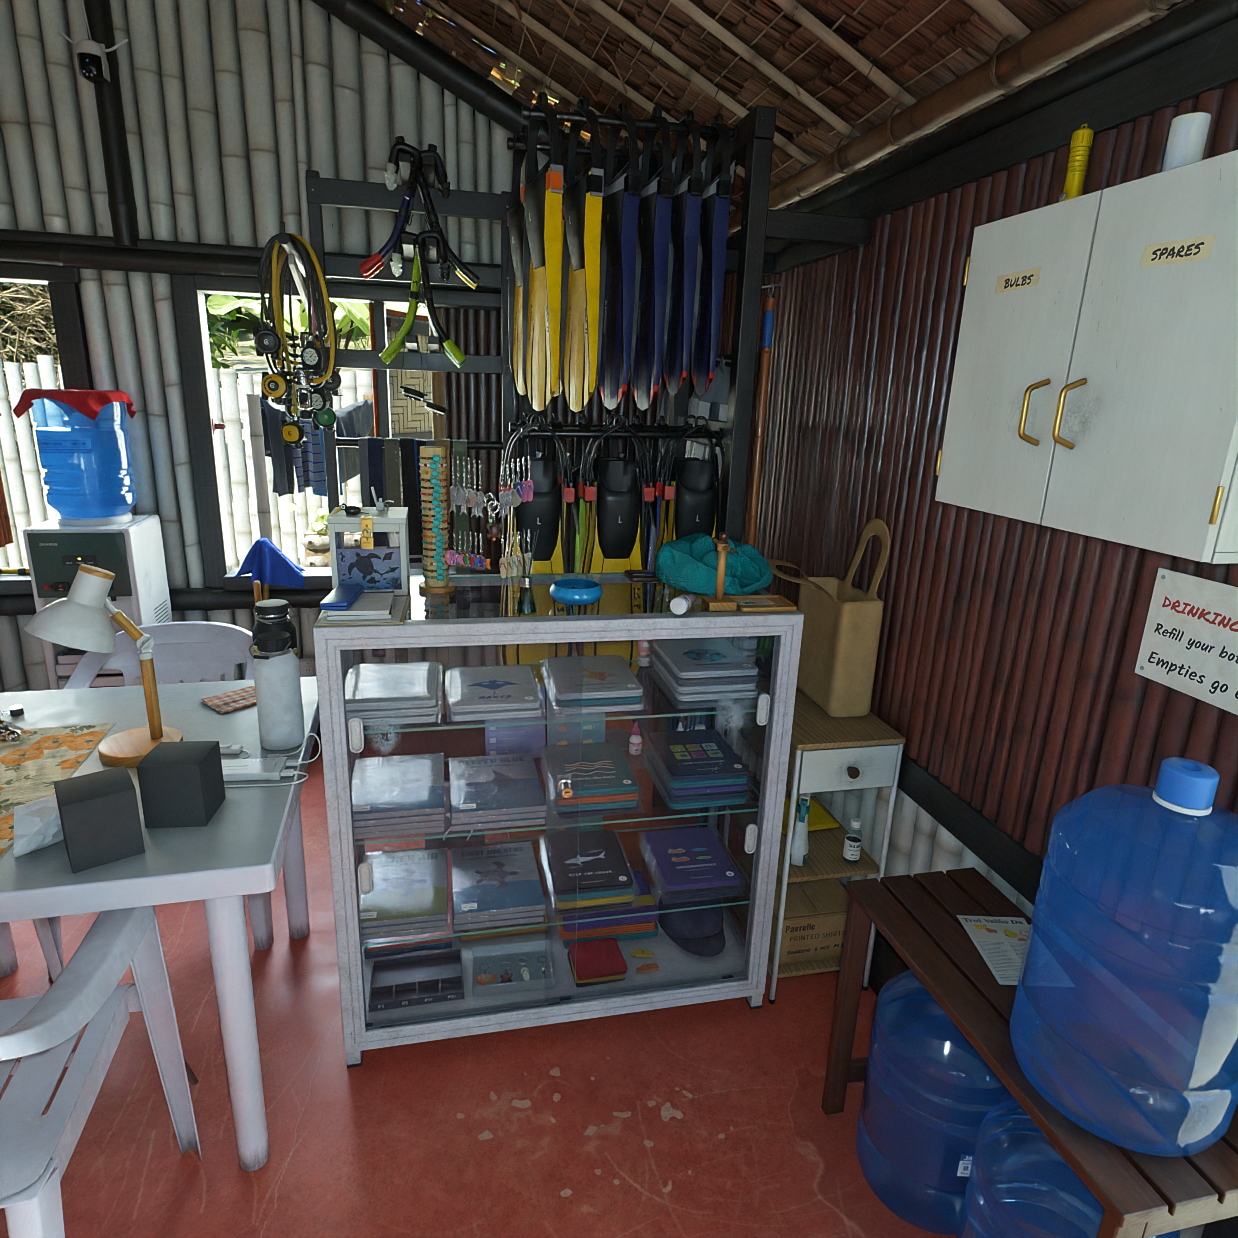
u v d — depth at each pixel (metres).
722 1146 1.613
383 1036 1.759
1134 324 1.015
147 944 1.392
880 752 1.852
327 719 1.529
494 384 3.260
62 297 2.761
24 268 2.701
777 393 2.571
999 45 1.554
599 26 2.328
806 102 2.119
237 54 2.710
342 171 2.857
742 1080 1.771
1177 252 0.953
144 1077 1.722
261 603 1.718
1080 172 1.209
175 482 3.036
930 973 1.315
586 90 2.775
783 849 2.042
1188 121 0.993
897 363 1.877
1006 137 1.490
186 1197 1.474
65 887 1.208
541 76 2.789
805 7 1.817
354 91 2.792
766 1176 1.555
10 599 2.950
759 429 2.054
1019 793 1.529
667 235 1.920
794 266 2.349
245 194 2.812
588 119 1.816
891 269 1.894
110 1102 1.660
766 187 1.876
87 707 1.857
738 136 1.933
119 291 2.798
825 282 2.213
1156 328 0.984
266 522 3.890
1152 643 1.207
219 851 1.313
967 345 1.336
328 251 2.911
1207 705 1.135
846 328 2.104
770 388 2.609
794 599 2.474
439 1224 1.443
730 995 1.944
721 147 1.893
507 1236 1.427
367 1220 1.445
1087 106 1.304
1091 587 1.341
